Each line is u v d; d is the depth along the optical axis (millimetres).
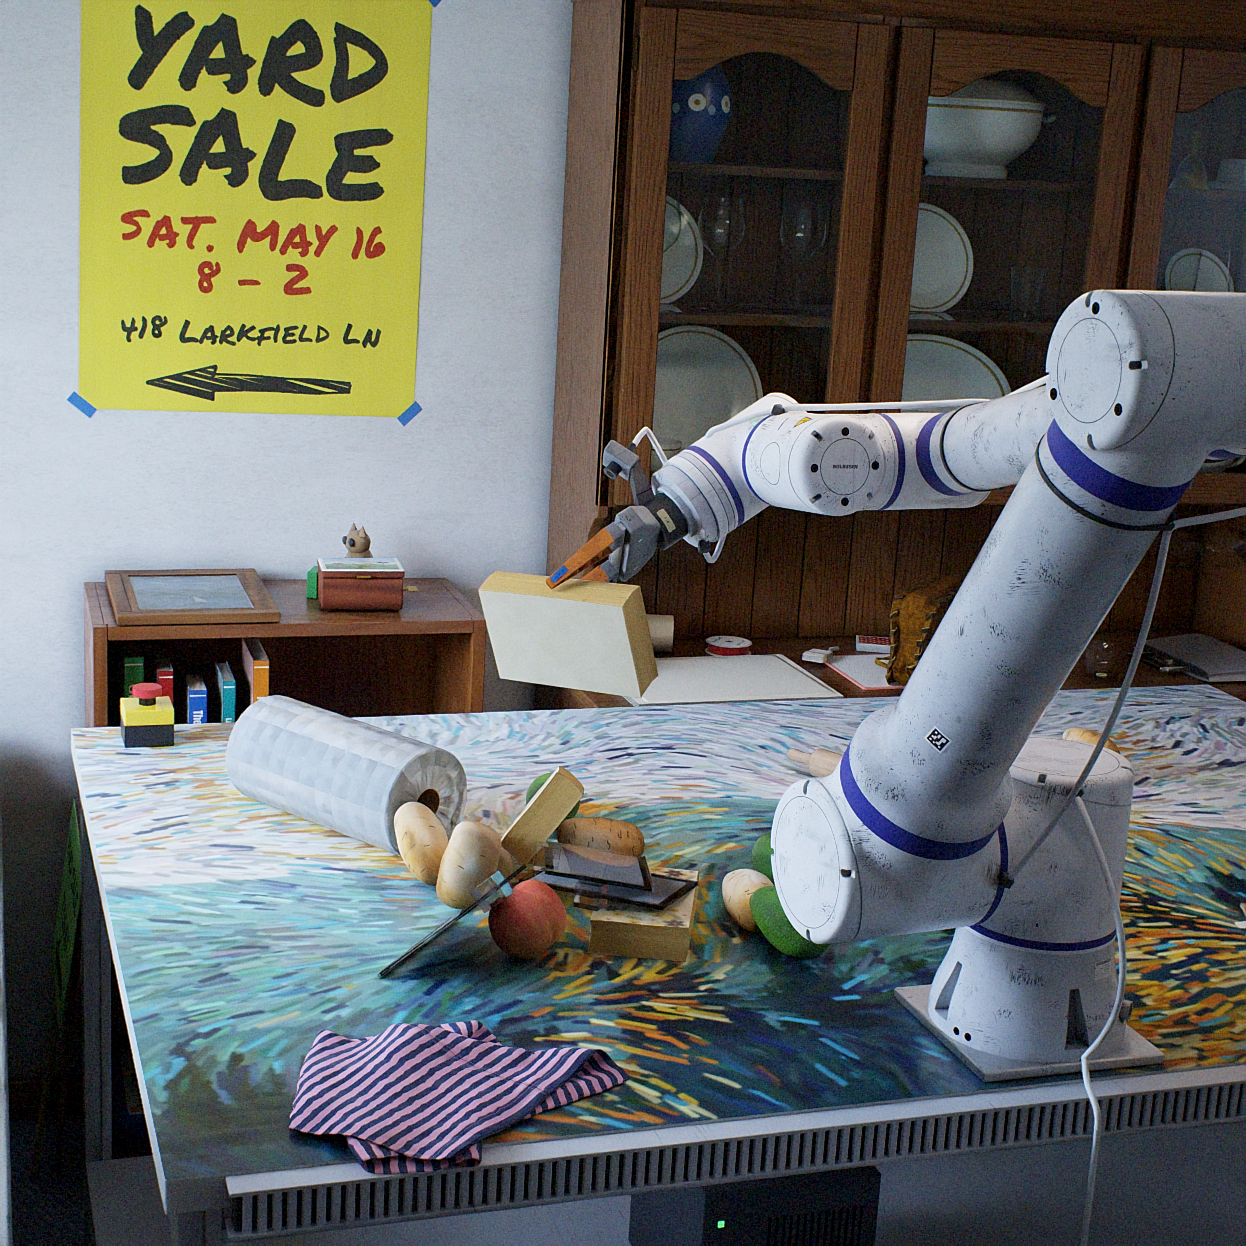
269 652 3504
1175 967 2267
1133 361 1463
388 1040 1914
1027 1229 2972
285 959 2151
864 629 3824
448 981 2120
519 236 3475
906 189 3301
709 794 2766
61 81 3196
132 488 3385
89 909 2915
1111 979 2023
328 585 3259
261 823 2554
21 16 3156
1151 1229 2991
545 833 2326
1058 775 1952
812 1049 2011
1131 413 1468
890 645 3710
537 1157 1777
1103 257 3438
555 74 3425
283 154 3323
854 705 3242
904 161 3288
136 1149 3357
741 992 2135
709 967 2194
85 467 3354
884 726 1847
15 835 3471
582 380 3372
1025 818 1936
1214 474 3612
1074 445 1553
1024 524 1617
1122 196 3420
